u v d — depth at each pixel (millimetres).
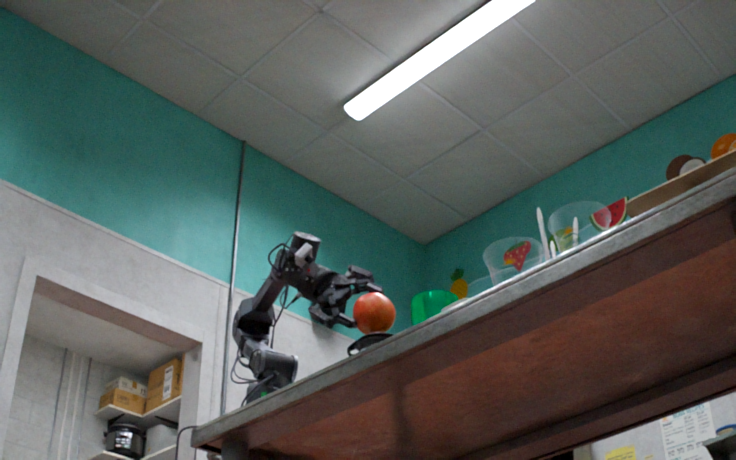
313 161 4845
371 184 5039
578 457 3880
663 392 1475
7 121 3535
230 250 4260
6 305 3182
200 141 4428
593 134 4677
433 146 4755
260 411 1491
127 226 3823
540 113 4528
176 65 4166
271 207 4633
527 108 4494
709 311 1255
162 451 6309
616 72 4259
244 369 3994
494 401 1520
